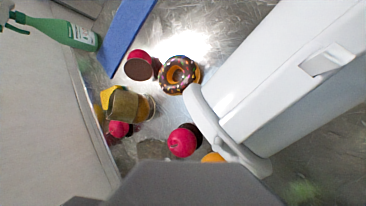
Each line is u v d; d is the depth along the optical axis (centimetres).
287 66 7.9
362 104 15.4
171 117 32.2
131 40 36.0
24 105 31.0
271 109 8.7
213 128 10.9
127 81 39.2
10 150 25.2
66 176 31.0
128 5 35.6
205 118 11.5
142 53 29.0
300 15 8.6
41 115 33.1
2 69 30.4
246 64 11.2
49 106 35.8
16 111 29.1
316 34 7.8
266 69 9.8
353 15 5.3
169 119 32.6
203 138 28.5
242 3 21.6
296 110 9.1
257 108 9.1
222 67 14.3
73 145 36.1
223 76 13.1
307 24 8.2
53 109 36.3
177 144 25.2
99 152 41.3
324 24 7.5
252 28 21.3
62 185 29.4
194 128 29.0
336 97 8.1
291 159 20.4
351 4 6.7
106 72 43.8
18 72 33.1
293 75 7.8
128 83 39.1
